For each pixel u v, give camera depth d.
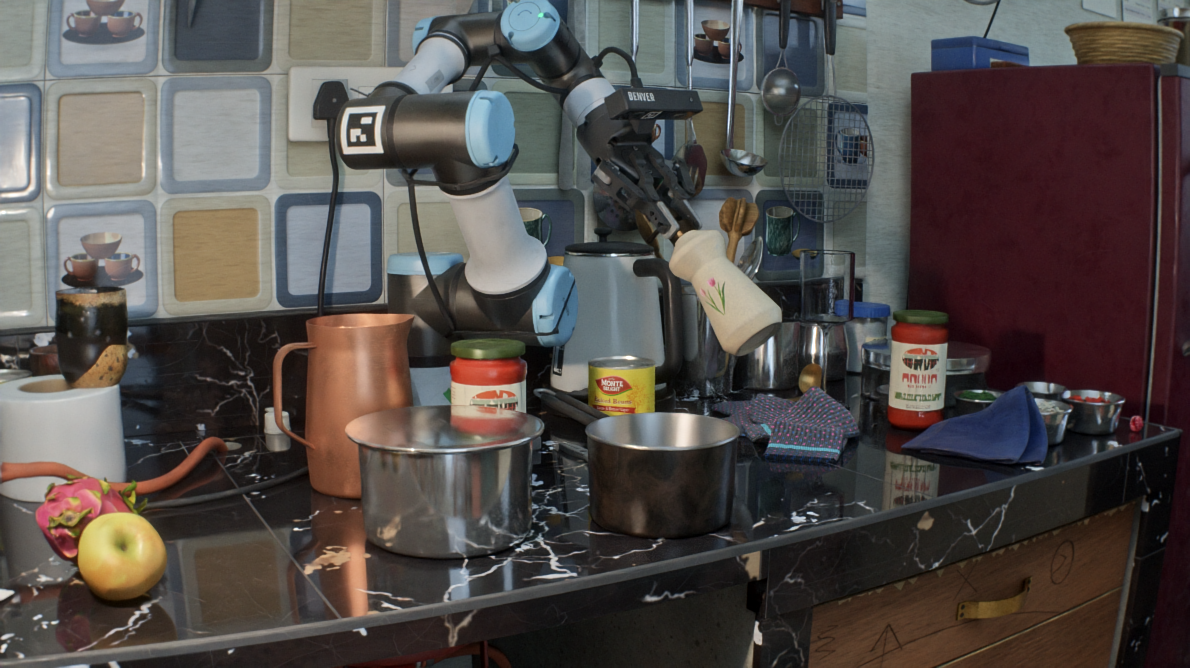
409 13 1.384
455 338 1.219
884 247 1.873
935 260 1.791
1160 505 1.290
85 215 1.203
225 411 1.313
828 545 0.958
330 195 1.364
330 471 1.026
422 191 1.428
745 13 1.653
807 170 1.719
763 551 0.919
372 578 0.821
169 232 1.261
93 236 1.212
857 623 1.030
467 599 0.786
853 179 1.776
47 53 1.147
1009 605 1.116
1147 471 1.249
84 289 1.050
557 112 1.514
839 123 1.779
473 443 0.862
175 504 0.975
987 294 1.693
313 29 1.320
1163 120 1.358
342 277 1.389
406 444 0.855
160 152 1.241
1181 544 1.466
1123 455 1.209
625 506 0.929
